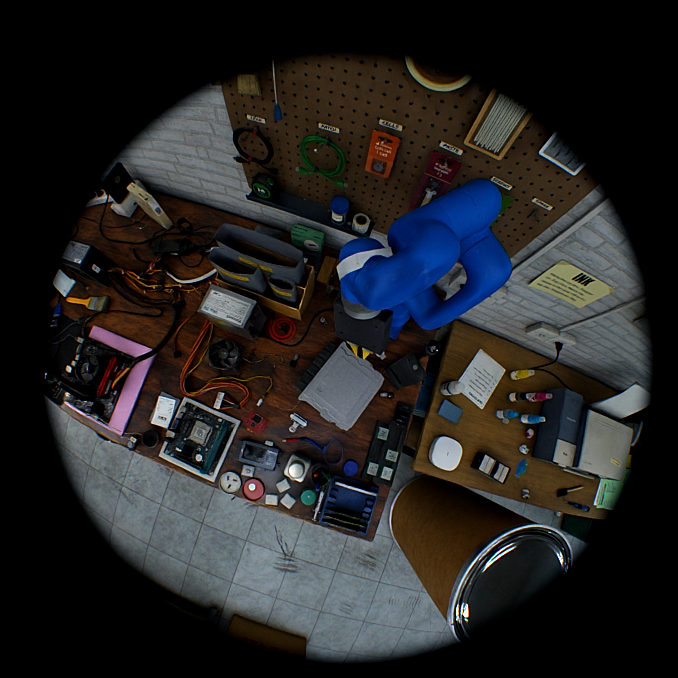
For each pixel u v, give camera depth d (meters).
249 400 0.824
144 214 0.907
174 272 0.877
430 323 0.633
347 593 1.550
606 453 0.932
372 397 0.833
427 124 0.439
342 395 0.817
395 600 1.566
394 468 0.818
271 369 0.844
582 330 0.878
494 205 0.388
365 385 0.831
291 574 1.543
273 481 0.786
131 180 0.838
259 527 1.581
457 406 1.072
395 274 0.355
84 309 0.819
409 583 1.596
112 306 0.832
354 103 0.442
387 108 0.434
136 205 0.900
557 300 0.791
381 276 0.357
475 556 0.835
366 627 1.511
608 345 0.887
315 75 0.403
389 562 1.614
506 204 0.516
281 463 0.799
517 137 0.395
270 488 0.781
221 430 0.780
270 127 0.543
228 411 0.811
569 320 0.858
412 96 0.397
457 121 0.413
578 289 0.701
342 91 0.425
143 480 1.555
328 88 0.425
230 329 0.809
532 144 0.396
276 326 0.877
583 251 0.580
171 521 1.527
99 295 0.834
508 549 0.845
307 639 1.458
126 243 0.879
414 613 1.556
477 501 1.192
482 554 0.841
